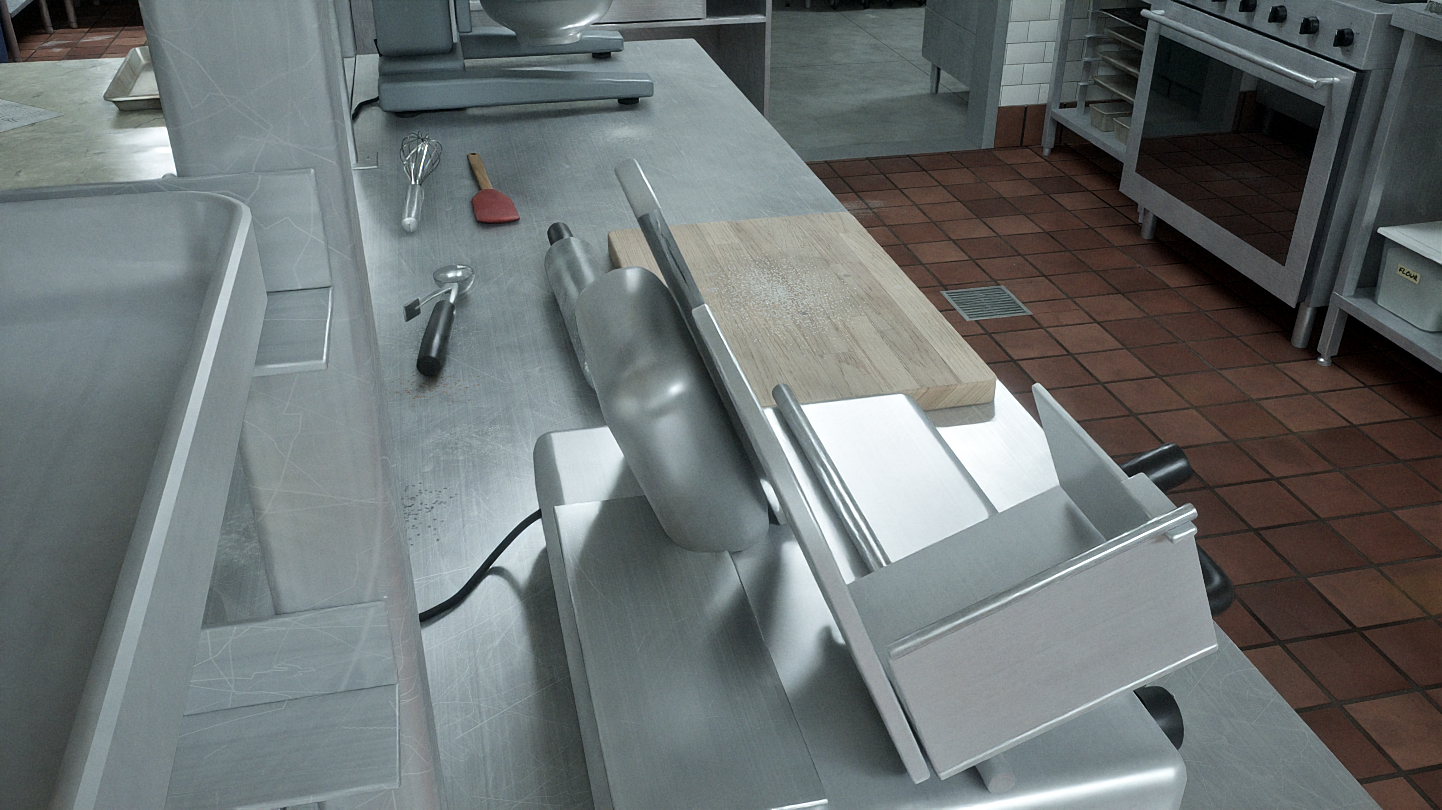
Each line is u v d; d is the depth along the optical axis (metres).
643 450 0.774
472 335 1.299
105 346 0.175
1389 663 2.199
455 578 0.940
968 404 1.172
